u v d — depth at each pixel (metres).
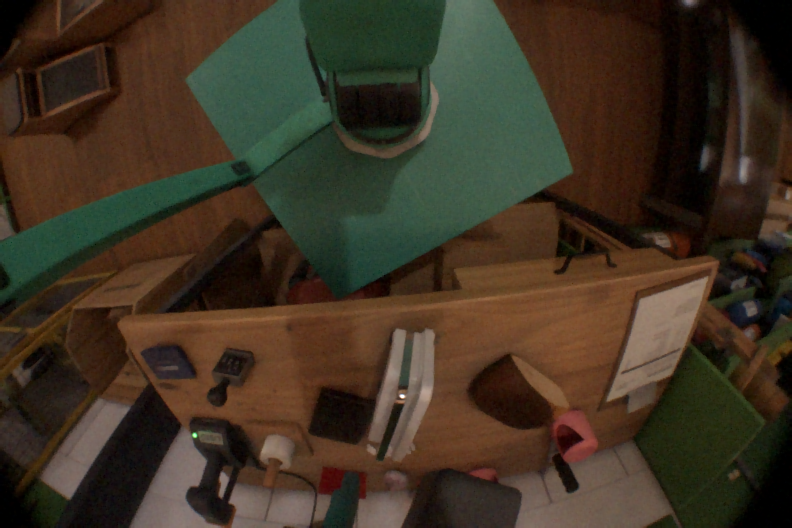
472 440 0.539
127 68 0.884
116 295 0.926
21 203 1.109
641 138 1.028
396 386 0.325
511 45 0.396
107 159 1.063
